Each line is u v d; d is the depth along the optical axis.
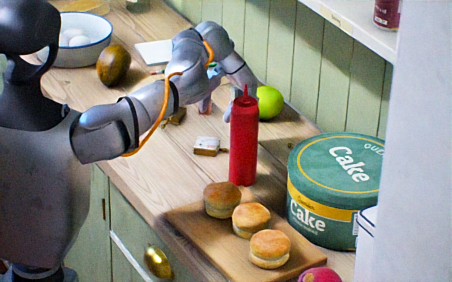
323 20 2.131
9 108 1.777
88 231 2.418
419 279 0.996
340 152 1.946
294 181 1.883
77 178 1.834
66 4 2.729
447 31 0.876
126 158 2.122
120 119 1.786
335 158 1.928
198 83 1.861
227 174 2.085
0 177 1.822
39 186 1.811
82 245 2.482
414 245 0.990
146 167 2.097
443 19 0.877
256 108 1.976
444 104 0.902
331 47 2.128
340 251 1.887
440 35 0.885
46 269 1.965
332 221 1.857
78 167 1.827
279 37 2.296
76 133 1.786
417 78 0.926
